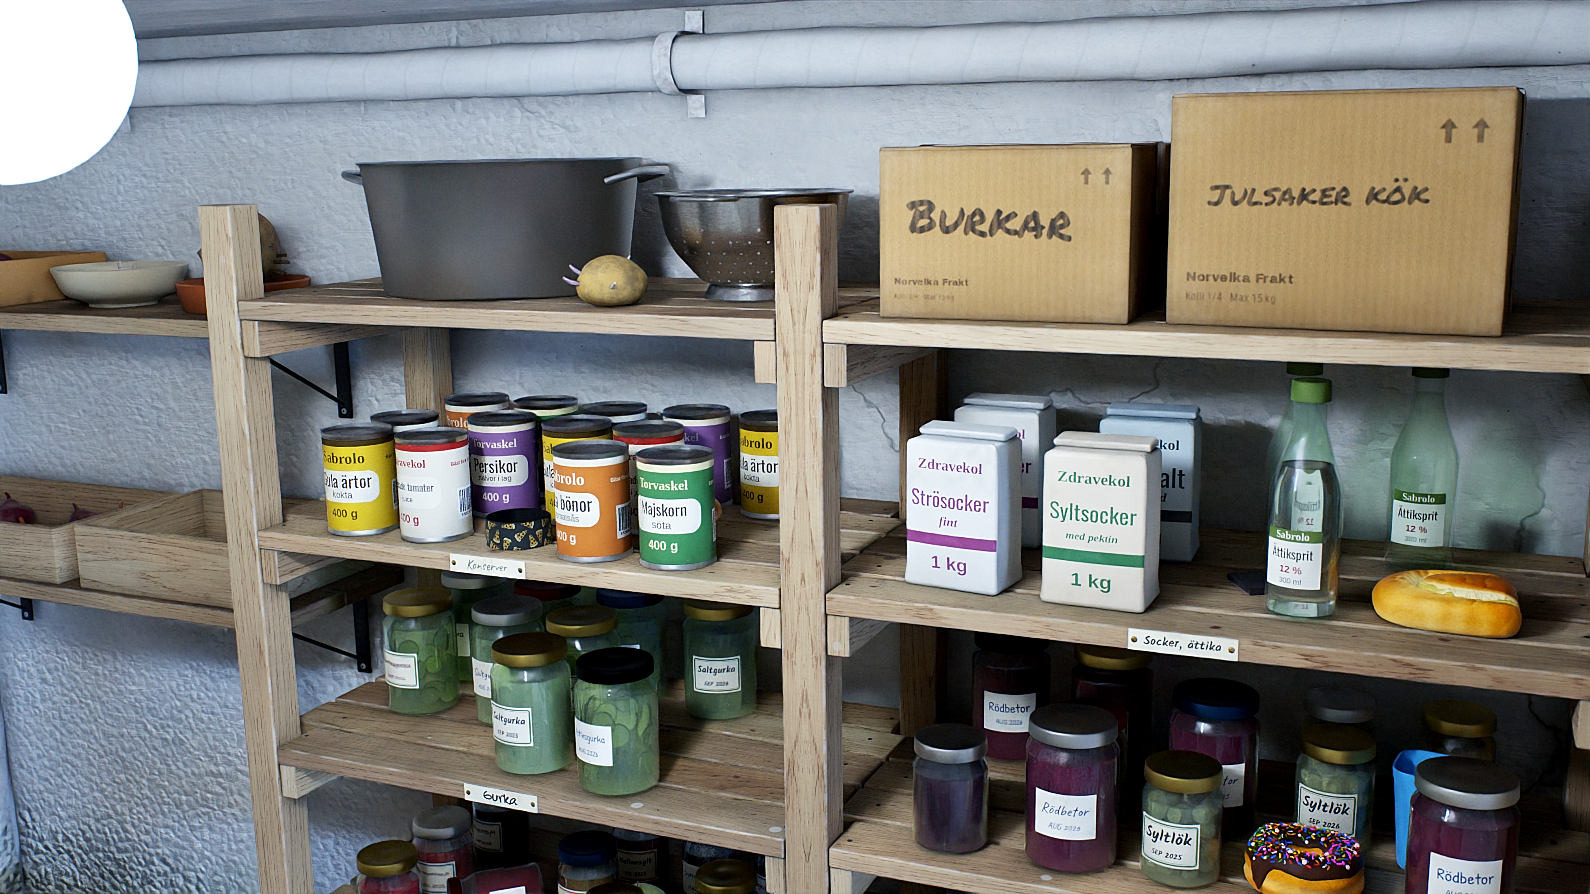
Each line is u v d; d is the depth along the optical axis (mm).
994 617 1327
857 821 1505
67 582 2002
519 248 1544
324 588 1963
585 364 1898
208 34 2039
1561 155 1432
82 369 2247
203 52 2048
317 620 2152
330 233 2018
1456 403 1507
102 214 2174
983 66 1553
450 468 1581
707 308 1453
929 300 1333
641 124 1808
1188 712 1427
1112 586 1320
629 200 1638
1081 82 1595
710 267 1499
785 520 1391
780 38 1634
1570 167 1431
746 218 1453
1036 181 1280
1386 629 1270
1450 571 1314
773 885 1472
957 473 1368
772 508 1663
